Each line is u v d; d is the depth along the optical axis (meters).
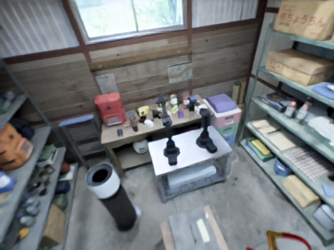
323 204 1.699
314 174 1.672
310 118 1.675
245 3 2.105
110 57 1.935
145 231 1.891
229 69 2.527
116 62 1.966
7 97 1.626
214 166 2.311
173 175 2.143
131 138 2.036
